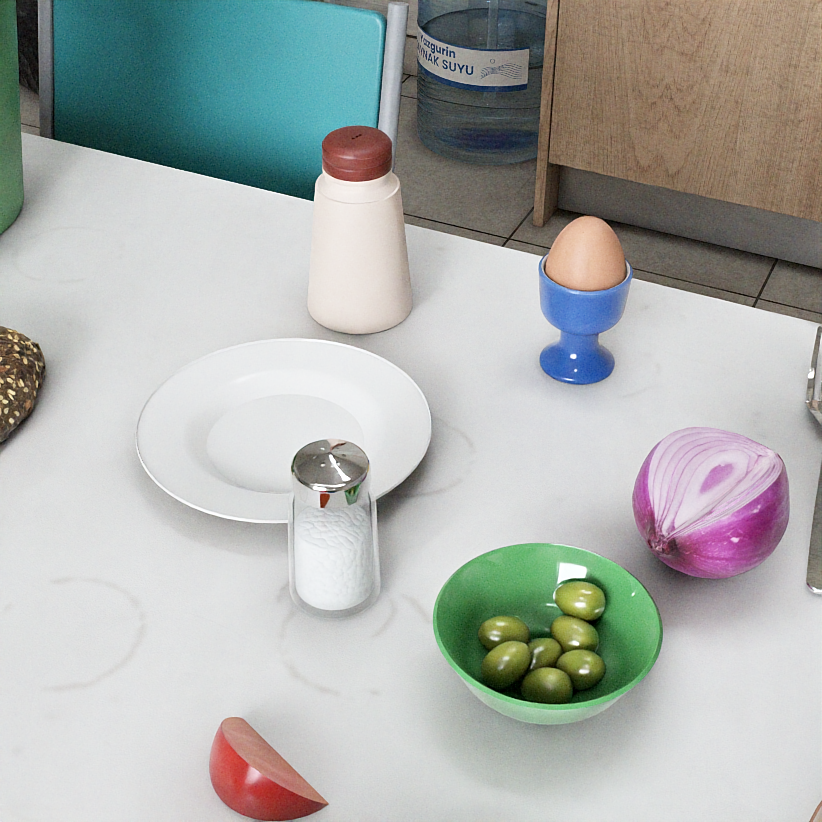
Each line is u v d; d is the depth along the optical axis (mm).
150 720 588
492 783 564
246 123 1097
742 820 550
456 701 597
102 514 689
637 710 593
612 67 2168
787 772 568
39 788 560
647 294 847
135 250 885
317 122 1075
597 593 604
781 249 2296
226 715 590
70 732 583
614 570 611
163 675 608
